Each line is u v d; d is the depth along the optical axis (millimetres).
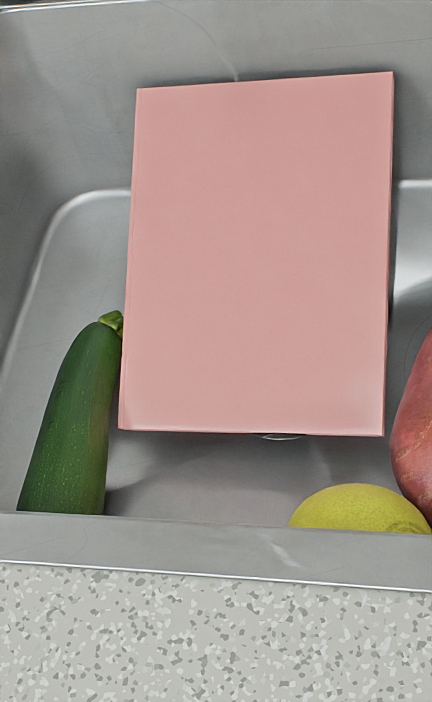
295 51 703
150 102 735
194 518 670
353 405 669
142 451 706
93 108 774
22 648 467
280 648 441
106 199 839
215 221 711
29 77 758
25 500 646
